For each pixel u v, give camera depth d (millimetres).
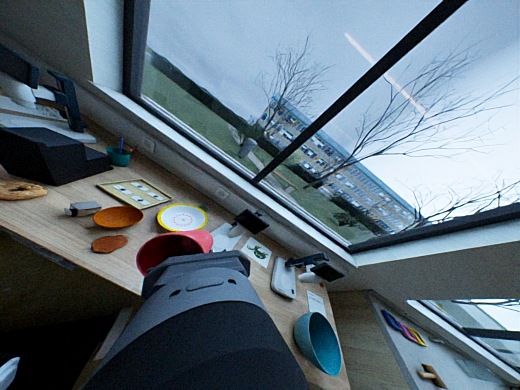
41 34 557
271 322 62
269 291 587
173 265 129
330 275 529
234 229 497
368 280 887
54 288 619
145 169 706
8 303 533
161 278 104
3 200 334
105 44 553
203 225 600
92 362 543
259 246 776
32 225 331
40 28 544
